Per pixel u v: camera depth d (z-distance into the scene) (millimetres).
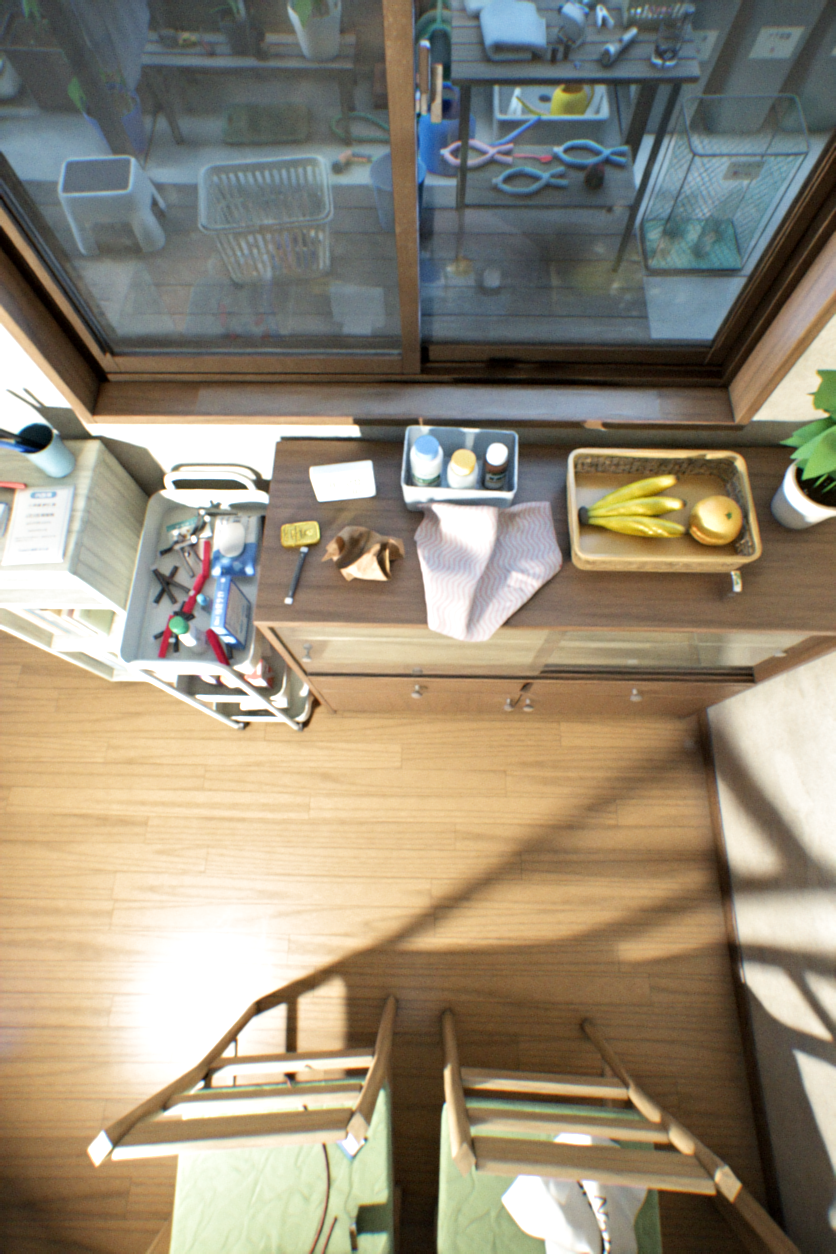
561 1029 1594
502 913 1690
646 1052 1575
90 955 1666
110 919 1695
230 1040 1388
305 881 1724
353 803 1796
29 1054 1591
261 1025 1605
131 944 1674
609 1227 1060
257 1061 1255
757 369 1033
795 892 1366
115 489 1255
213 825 1778
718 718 1746
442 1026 1524
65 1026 1610
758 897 1518
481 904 1699
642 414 1118
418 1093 1550
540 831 1763
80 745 1862
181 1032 1602
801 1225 1356
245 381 1152
